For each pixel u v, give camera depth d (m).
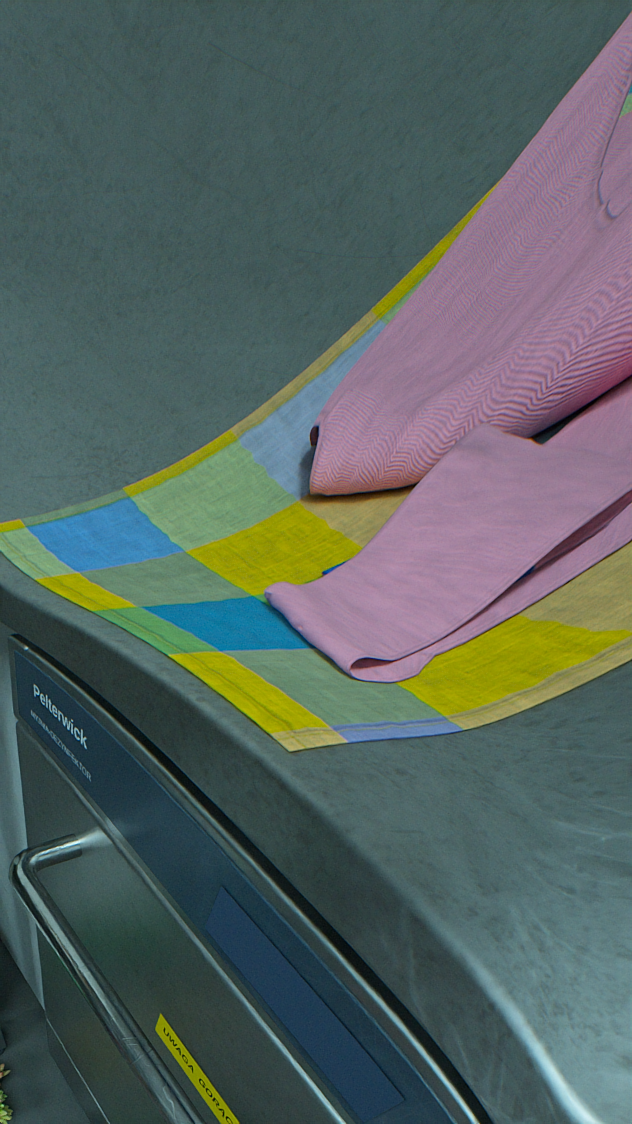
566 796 0.183
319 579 0.258
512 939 0.149
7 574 0.276
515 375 0.275
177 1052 0.401
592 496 0.235
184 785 0.248
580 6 0.378
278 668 0.216
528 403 0.275
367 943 0.181
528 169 0.315
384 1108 0.216
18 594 0.265
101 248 0.388
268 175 0.391
